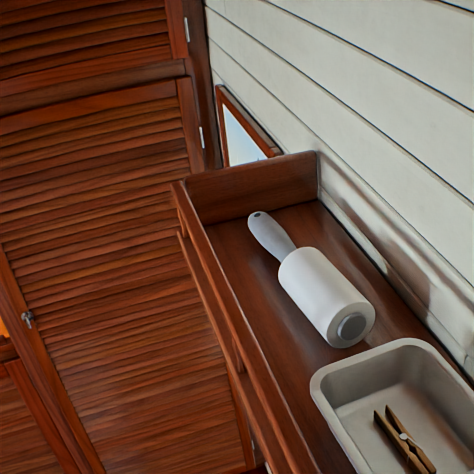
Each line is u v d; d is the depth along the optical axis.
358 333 0.528
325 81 0.631
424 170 0.484
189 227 0.576
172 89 1.171
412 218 0.529
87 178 1.214
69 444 1.694
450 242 0.477
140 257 1.395
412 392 0.489
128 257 1.385
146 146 1.235
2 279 1.266
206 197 0.683
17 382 1.624
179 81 1.166
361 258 0.650
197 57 1.168
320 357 0.530
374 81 0.521
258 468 2.234
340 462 0.441
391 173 0.544
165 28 1.088
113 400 1.635
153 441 1.814
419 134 0.474
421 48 0.431
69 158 1.172
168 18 1.075
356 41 0.531
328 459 0.443
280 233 0.625
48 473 1.914
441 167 0.457
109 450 1.758
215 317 0.576
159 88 1.158
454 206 0.455
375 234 0.620
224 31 1.000
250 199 0.709
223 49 1.044
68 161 1.172
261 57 0.831
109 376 1.575
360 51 0.532
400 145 0.520
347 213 0.681
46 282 1.327
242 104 1.018
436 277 0.518
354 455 0.391
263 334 0.555
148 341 1.562
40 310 1.364
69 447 1.702
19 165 1.139
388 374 0.482
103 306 1.439
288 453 0.364
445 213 0.472
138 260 1.394
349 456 0.393
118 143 1.203
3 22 0.947
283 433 0.375
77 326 1.435
